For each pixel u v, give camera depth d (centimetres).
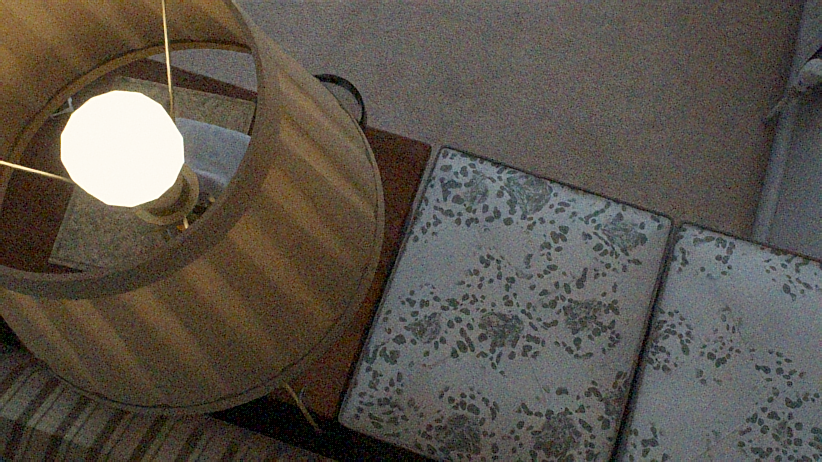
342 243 49.3
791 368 86.0
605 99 183.3
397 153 94.1
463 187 92.5
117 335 41.2
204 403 50.7
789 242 153.9
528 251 90.1
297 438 162.4
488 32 188.7
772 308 87.9
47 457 85.0
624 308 88.2
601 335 87.4
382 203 55.7
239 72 186.4
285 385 85.7
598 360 86.6
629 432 84.4
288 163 40.9
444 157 93.6
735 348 86.7
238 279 41.1
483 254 90.0
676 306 88.2
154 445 86.2
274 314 45.8
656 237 90.5
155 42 58.0
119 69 97.6
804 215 150.8
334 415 85.7
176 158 43.6
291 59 48.2
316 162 44.7
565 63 186.1
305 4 191.4
